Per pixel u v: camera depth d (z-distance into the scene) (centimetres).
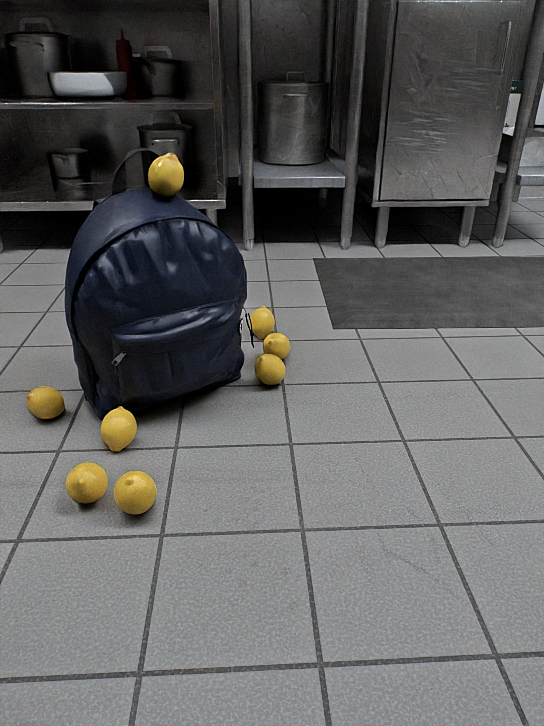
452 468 90.5
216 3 154.2
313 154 196.5
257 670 60.7
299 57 224.5
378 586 70.3
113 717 56.3
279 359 110.4
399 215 234.7
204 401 108.0
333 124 237.9
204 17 213.4
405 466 90.9
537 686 59.2
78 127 230.1
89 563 73.4
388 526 79.3
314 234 209.4
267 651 62.6
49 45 180.3
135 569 72.6
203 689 58.8
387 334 134.1
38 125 228.9
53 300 152.5
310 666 61.1
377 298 149.9
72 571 72.3
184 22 213.8
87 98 175.9
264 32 219.6
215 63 161.4
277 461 92.0
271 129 192.6
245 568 72.8
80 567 72.9
